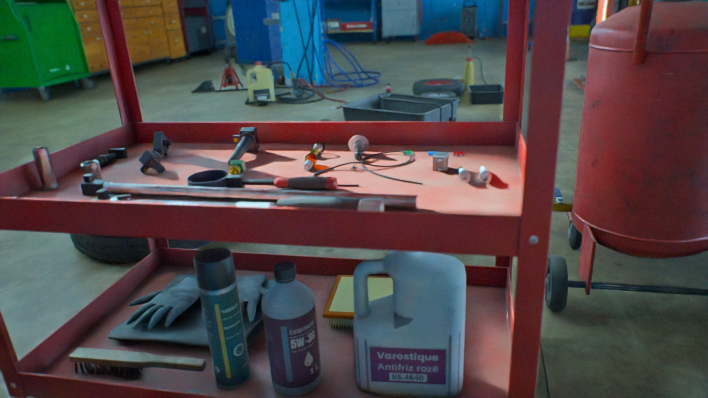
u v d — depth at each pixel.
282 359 0.875
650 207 1.172
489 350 0.992
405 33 8.187
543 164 0.587
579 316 1.276
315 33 4.643
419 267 0.809
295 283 0.864
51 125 3.753
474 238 0.642
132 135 1.253
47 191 0.959
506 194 0.827
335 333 1.067
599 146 1.219
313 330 0.882
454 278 0.801
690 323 1.227
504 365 0.951
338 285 1.167
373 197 0.793
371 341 0.850
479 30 8.544
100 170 0.996
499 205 0.787
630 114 1.136
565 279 1.228
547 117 0.567
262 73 3.995
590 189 1.271
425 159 1.021
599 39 1.174
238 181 0.909
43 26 4.748
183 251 1.358
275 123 1.170
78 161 1.084
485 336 1.032
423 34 8.754
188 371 0.981
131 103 1.234
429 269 0.807
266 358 1.004
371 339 0.848
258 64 3.997
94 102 4.584
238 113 3.804
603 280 1.423
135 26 6.350
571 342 1.185
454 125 1.085
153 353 1.037
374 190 0.875
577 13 7.713
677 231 1.176
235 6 5.387
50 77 4.844
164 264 1.387
